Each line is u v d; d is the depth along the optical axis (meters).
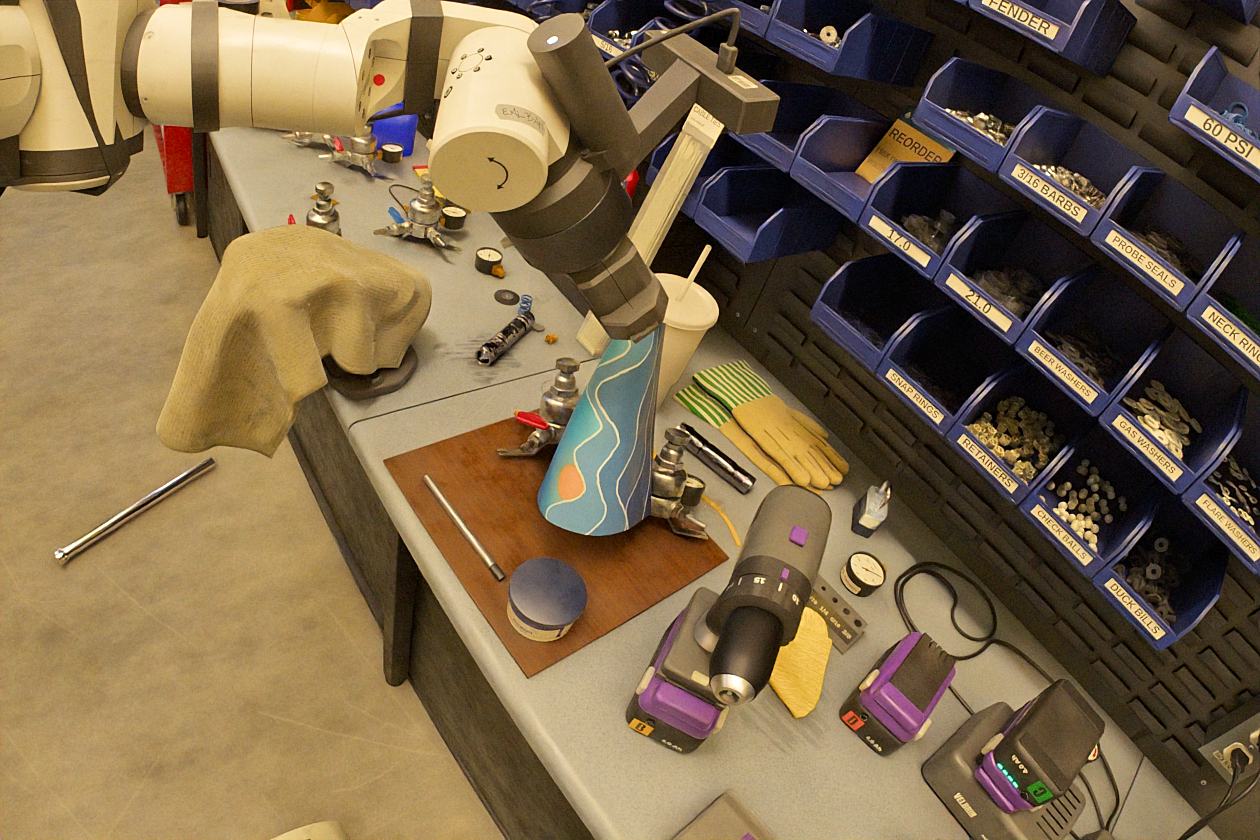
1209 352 0.590
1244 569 0.593
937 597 0.843
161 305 1.916
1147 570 0.570
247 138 1.210
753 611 0.457
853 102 0.846
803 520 0.516
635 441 0.650
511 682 0.608
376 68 0.380
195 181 2.060
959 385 0.750
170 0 1.666
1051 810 0.569
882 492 0.884
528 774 0.961
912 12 0.755
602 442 0.625
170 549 1.375
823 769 0.621
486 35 0.365
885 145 0.803
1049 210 0.540
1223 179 0.535
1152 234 0.509
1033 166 0.540
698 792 0.574
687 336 0.832
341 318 0.724
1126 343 0.656
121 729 1.058
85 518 1.340
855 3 0.761
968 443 0.658
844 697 0.693
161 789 1.011
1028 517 0.621
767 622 0.451
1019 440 0.710
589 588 0.707
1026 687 0.764
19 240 1.909
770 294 1.058
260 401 0.752
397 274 0.781
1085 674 0.782
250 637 1.302
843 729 0.662
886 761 0.643
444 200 1.181
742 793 0.583
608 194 0.433
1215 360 0.580
